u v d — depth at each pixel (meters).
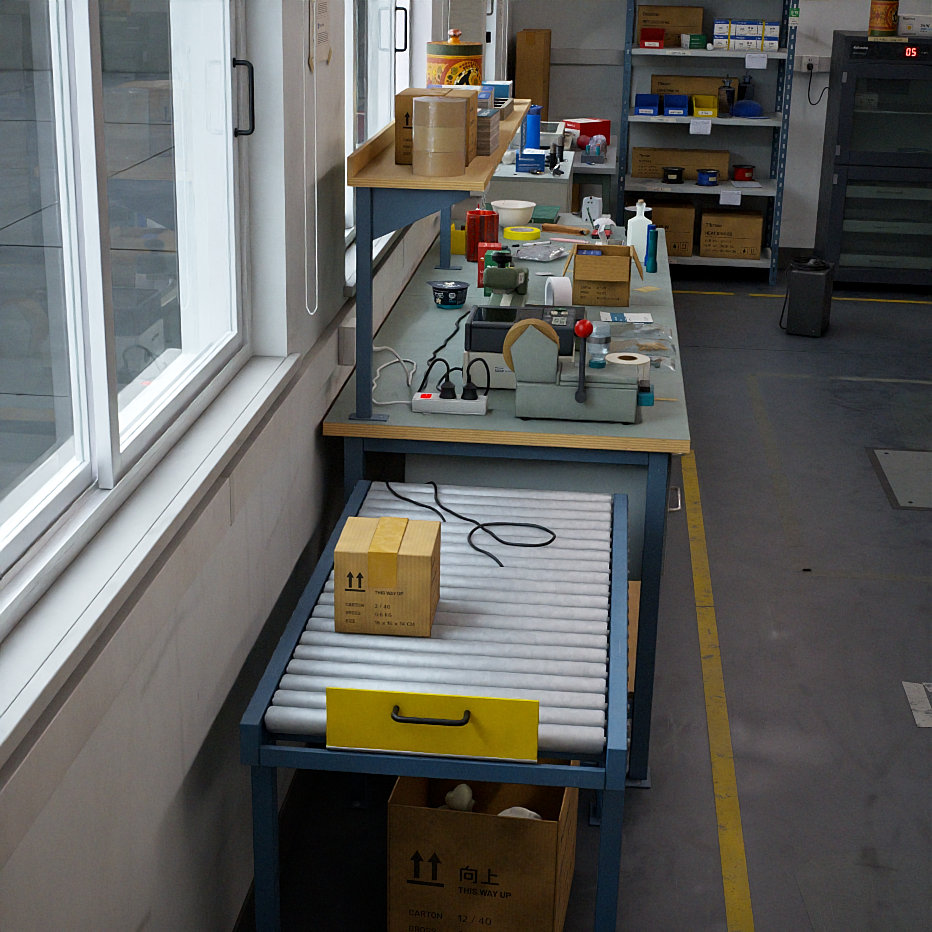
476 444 3.262
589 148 7.108
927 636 4.222
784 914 3.010
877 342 7.266
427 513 3.046
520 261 4.850
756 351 7.062
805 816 3.348
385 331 3.983
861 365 6.871
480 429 3.225
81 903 1.891
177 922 2.353
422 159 3.117
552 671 2.427
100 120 2.041
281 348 2.949
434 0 4.957
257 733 2.250
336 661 2.456
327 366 3.247
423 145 3.107
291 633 2.536
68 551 1.979
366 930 2.939
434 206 3.123
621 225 8.373
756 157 8.651
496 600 2.682
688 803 3.391
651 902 3.041
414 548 2.489
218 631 2.523
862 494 5.286
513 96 8.527
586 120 7.587
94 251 2.073
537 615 2.626
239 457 2.526
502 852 2.719
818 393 6.438
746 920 2.989
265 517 2.837
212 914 2.577
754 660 4.065
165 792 2.250
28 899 1.706
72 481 2.098
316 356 3.124
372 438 3.281
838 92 8.059
